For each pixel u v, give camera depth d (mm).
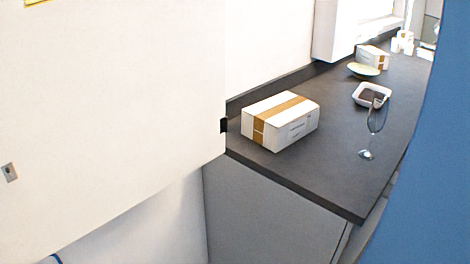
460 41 337
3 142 383
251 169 960
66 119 464
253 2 1032
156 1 511
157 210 1057
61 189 498
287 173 888
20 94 384
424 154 444
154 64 565
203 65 664
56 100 438
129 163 606
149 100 589
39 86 406
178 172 731
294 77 1401
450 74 367
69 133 477
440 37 363
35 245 480
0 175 392
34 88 400
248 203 1040
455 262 446
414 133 452
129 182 623
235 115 1165
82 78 462
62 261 794
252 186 989
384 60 1699
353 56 1918
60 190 496
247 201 1039
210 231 1317
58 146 468
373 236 586
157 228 1092
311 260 928
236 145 1010
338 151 984
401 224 520
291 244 967
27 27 355
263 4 1076
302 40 1379
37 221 472
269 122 949
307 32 1388
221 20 651
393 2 2850
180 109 662
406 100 1358
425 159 445
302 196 851
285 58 1323
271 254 1068
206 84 694
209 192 1187
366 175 874
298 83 1451
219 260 1382
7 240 426
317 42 1431
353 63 1653
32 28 362
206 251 1430
